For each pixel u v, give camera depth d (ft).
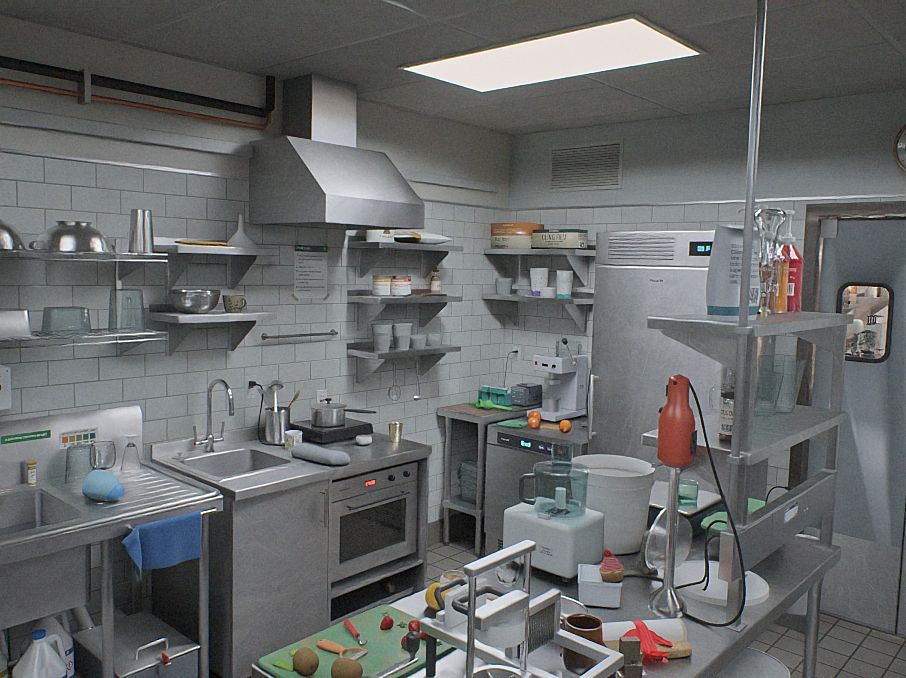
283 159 11.522
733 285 6.452
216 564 10.145
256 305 12.448
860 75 11.140
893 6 8.264
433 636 5.383
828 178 12.673
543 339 16.696
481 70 11.243
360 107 13.765
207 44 10.430
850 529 12.882
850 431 12.812
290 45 10.372
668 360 12.281
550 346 16.580
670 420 6.230
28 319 9.204
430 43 10.104
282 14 9.076
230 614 9.984
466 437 16.687
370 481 11.813
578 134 15.872
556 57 10.443
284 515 10.431
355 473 11.343
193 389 11.718
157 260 10.091
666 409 6.288
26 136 9.719
